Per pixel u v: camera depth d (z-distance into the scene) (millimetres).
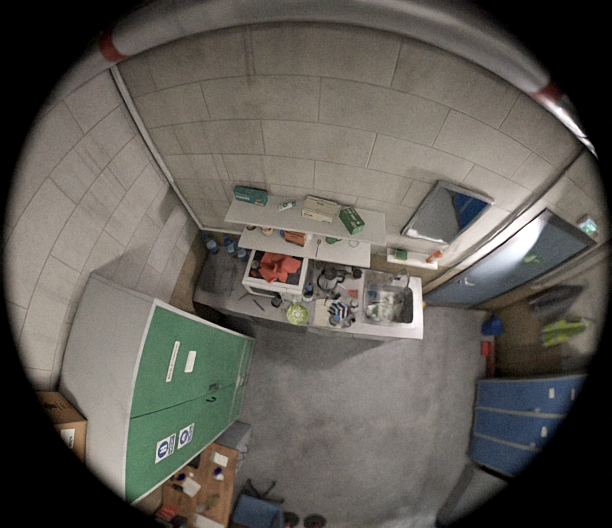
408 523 1072
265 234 1406
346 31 399
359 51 453
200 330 1013
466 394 1977
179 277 1477
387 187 979
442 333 2414
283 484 1507
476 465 1393
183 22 191
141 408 508
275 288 1484
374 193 1036
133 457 384
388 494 1386
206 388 1092
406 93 546
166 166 1044
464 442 1630
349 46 444
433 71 442
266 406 1999
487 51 161
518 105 393
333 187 1057
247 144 878
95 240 679
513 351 1855
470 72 389
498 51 148
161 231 1192
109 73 443
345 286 1785
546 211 714
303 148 866
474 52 179
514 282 1561
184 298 1574
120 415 416
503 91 384
